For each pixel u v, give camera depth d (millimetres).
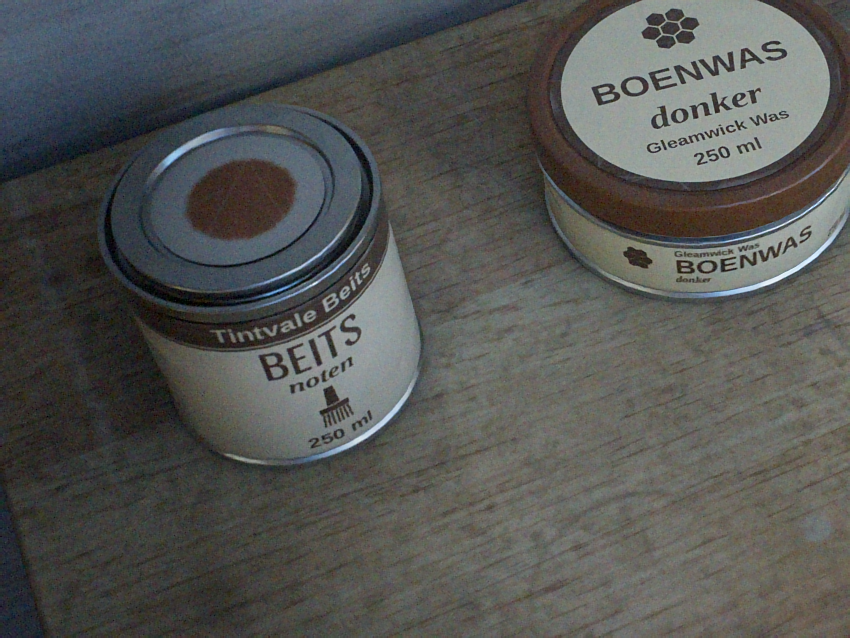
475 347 522
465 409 507
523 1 638
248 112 477
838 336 523
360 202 458
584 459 496
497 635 461
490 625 463
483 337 524
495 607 466
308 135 471
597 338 523
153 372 517
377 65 599
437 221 554
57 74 563
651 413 506
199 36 579
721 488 489
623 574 472
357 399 485
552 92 526
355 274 455
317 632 462
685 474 493
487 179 565
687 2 551
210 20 577
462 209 557
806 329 525
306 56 607
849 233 549
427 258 544
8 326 528
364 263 458
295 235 450
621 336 524
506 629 462
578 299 533
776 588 469
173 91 590
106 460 497
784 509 485
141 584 471
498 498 488
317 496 489
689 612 465
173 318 443
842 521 482
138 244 447
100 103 579
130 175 462
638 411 506
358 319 466
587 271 540
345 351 469
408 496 489
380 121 582
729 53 536
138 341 524
